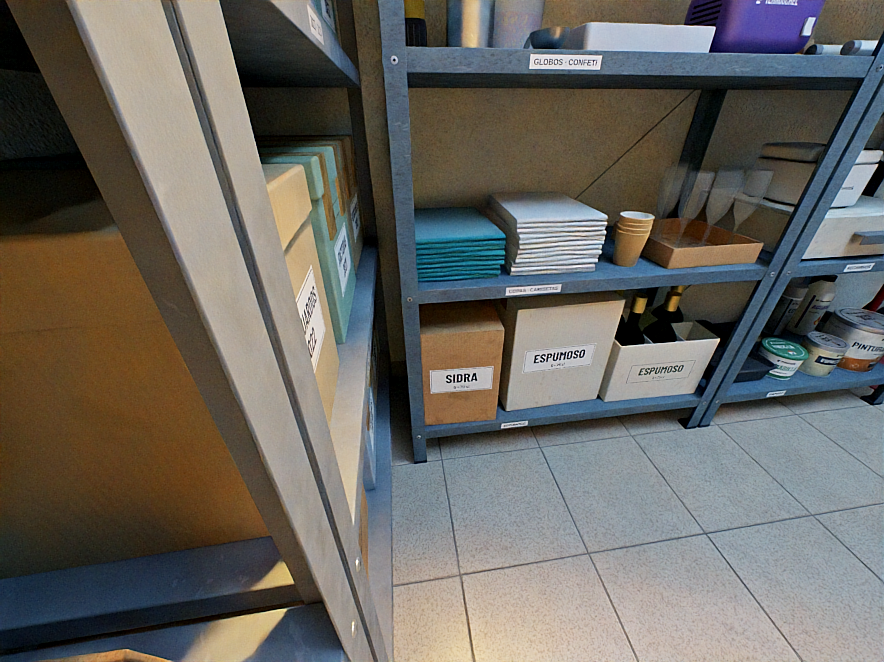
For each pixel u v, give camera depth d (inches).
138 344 7.63
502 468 38.94
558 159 39.85
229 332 4.41
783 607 27.93
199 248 3.89
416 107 35.24
